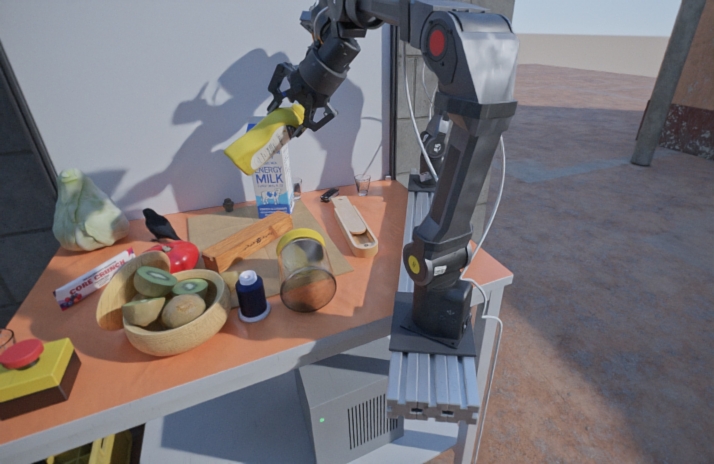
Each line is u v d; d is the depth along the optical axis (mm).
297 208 1006
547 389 1498
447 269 495
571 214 2964
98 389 499
